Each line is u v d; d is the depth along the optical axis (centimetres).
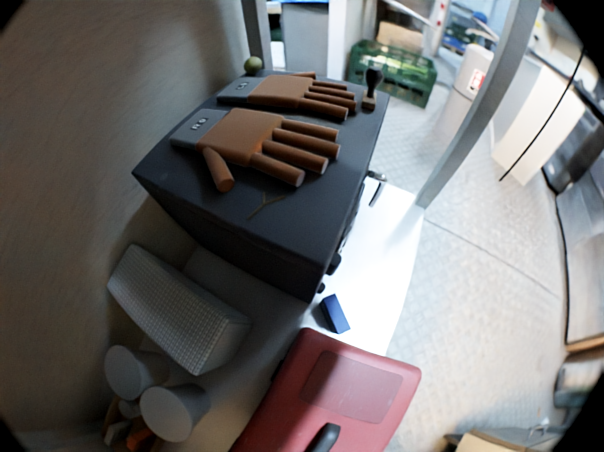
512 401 28.6
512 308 49.6
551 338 34.0
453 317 54.2
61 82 11.3
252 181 22.0
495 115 102.0
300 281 26.3
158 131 31.9
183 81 30.9
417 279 62.6
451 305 56.4
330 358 23.2
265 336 41.0
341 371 22.2
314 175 21.8
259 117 24.4
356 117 26.7
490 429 20.6
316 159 20.6
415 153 90.3
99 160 23.2
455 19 263.4
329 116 26.9
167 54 24.4
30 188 12.9
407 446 34.2
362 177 21.5
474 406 35.1
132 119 25.7
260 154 21.5
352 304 43.0
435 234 69.6
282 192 21.0
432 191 46.1
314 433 18.2
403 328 55.6
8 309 9.3
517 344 41.3
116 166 26.7
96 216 26.0
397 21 115.3
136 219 35.1
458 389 41.0
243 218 19.9
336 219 19.2
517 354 39.1
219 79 38.7
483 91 20.6
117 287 28.9
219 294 45.8
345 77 127.2
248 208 20.4
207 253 50.8
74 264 23.2
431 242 68.3
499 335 46.2
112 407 25.4
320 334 25.7
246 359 38.7
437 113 110.0
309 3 81.9
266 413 20.1
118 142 25.2
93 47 12.6
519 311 47.9
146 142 30.6
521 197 74.4
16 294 11.3
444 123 87.1
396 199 54.8
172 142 25.4
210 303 28.6
